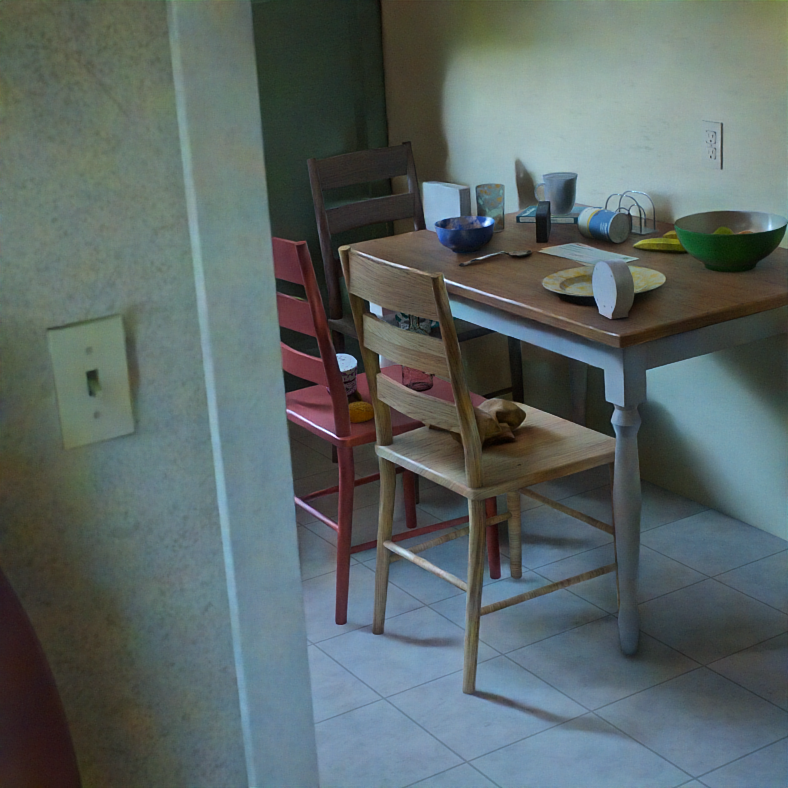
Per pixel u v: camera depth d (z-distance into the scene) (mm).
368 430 3408
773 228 3426
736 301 3128
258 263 1396
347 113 4852
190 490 1435
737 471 3882
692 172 3781
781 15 3419
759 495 3831
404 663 3303
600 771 2858
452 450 3255
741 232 3383
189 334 1395
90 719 1437
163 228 1356
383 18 4849
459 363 2945
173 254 1368
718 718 3011
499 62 4369
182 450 1420
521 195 4420
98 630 1419
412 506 3971
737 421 3840
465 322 4197
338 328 4269
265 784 1544
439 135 4721
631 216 3772
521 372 4269
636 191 3803
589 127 4086
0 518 1340
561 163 4226
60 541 1376
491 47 4387
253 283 1399
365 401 3602
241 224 1377
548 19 4135
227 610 1490
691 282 3294
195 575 1461
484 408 3345
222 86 1335
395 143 4953
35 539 1363
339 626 3488
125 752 1467
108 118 1305
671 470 4109
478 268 3531
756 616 3409
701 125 3717
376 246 3813
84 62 1281
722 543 3788
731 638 3319
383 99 4931
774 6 3431
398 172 4406
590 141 4096
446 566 3760
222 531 1460
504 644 3357
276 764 1546
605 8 3925
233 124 1350
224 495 1438
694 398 3963
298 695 1539
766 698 3072
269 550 1479
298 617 1516
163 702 1476
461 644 3370
